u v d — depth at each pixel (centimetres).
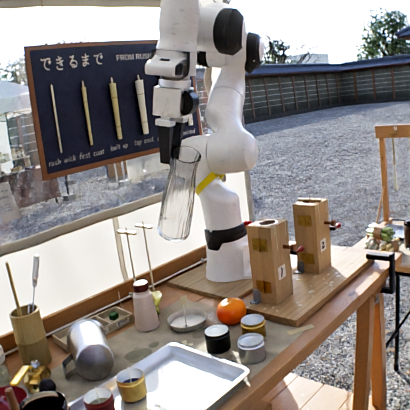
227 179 171.6
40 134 114.8
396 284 196.0
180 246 158.0
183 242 159.2
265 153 1103.9
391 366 209.1
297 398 153.3
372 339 125.3
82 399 80.4
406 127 172.6
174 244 156.0
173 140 101.1
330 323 98.5
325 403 147.4
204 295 125.2
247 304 111.0
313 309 104.0
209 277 132.4
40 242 118.9
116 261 139.4
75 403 79.2
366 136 1174.6
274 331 99.3
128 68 134.0
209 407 75.2
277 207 567.9
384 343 132.9
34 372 86.9
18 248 114.5
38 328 95.6
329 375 214.0
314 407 146.5
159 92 93.0
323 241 122.1
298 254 125.2
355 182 639.9
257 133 1756.8
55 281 123.0
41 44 113.1
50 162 117.4
